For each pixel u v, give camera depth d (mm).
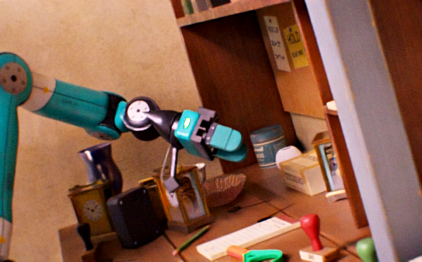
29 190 2301
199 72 2091
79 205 1795
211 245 1490
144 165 2356
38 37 2273
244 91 2116
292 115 2136
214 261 1425
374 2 924
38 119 2290
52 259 2328
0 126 1420
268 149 2020
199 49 2086
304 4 1310
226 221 1662
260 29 2112
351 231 1357
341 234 1358
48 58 2282
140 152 2351
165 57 2343
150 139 1618
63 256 1778
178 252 1535
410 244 798
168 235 1691
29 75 1469
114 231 1778
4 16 2251
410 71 938
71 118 1555
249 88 2118
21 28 2262
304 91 1924
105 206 1771
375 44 775
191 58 2084
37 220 2311
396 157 788
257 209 1681
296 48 1877
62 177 2315
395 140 786
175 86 2355
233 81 2109
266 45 2104
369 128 780
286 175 1772
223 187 1977
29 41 2269
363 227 1359
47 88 1502
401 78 937
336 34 767
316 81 1324
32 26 2267
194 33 2081
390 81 780
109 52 2313
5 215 1397
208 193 1962
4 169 1413
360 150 789
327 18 765
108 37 2309
